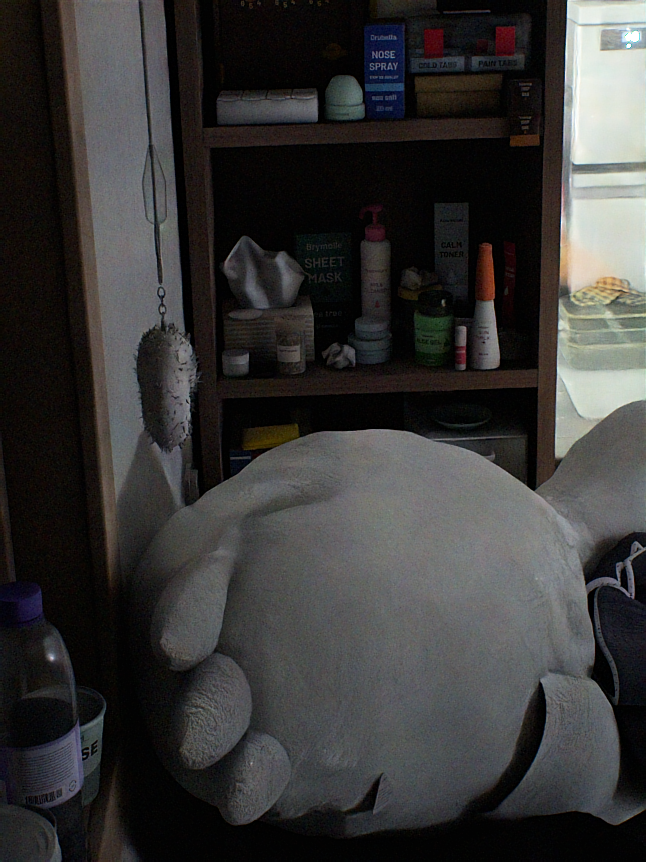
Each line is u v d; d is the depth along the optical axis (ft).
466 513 4.851
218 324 8.429
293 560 4.147
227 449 8.957
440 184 8.573
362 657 4.163
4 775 3.399
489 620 4.605
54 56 3.578
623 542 6.409
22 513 3.983
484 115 7.603
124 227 5.178
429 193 8.589
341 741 4.226
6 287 3.778
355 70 7.912
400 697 4.312
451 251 8.429
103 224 4.593
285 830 5.280
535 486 8.217
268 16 7.800
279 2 7.779
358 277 8.742
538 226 7.811
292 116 7.547
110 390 4.605
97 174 4.496
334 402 8.995
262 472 4.942
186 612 3.911
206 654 4.008
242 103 7.532
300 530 4.294
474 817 4.871
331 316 8.580
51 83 3.598
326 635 4.106
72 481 3.956
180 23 7.346
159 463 6.155
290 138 7.547
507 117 7.540
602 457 6.744
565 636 4.972
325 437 5.230
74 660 4.132
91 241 3.909
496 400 8.748
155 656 4.129
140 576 4.338
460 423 8.358
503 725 4.683
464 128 7.552
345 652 4.133
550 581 4.959
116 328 4.825
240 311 8.159
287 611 4.066
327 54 7.800
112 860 3.890
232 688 3.979
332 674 4.117
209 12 8.228
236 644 4.027
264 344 8.162
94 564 4.019
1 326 3.811
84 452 3.912
